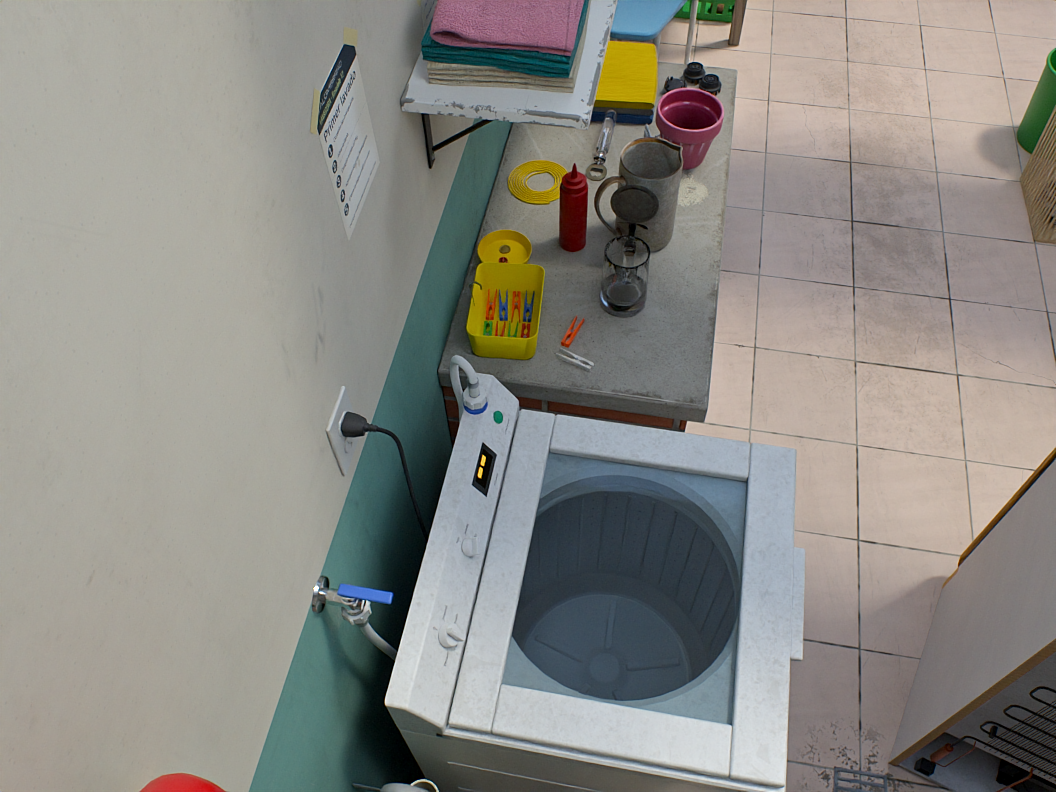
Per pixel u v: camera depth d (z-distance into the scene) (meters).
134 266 0.659
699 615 1.762
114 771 0.728
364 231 1.160
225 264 0.799
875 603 2.277
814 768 2.059
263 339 0.902
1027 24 3.644
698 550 1.613
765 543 1.399
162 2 0.643
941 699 1.848
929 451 2.522
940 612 2.193
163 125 0.669
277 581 1.032
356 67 1.044
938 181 3.132
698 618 1.774
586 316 1.735
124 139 0.624
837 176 3.158
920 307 2.815
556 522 1.646
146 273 0.676
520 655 1.336
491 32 1.171
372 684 1.532
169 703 0.809
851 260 2.934
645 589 1.875
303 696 1.180
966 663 1.783
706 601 1.692
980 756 2.039
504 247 1.835
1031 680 1.568
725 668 1.311
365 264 1.183
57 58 0.543
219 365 0.816
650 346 1.690
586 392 1.639
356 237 1.133
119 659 0.714
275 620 1.043
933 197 3.088
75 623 0.647
